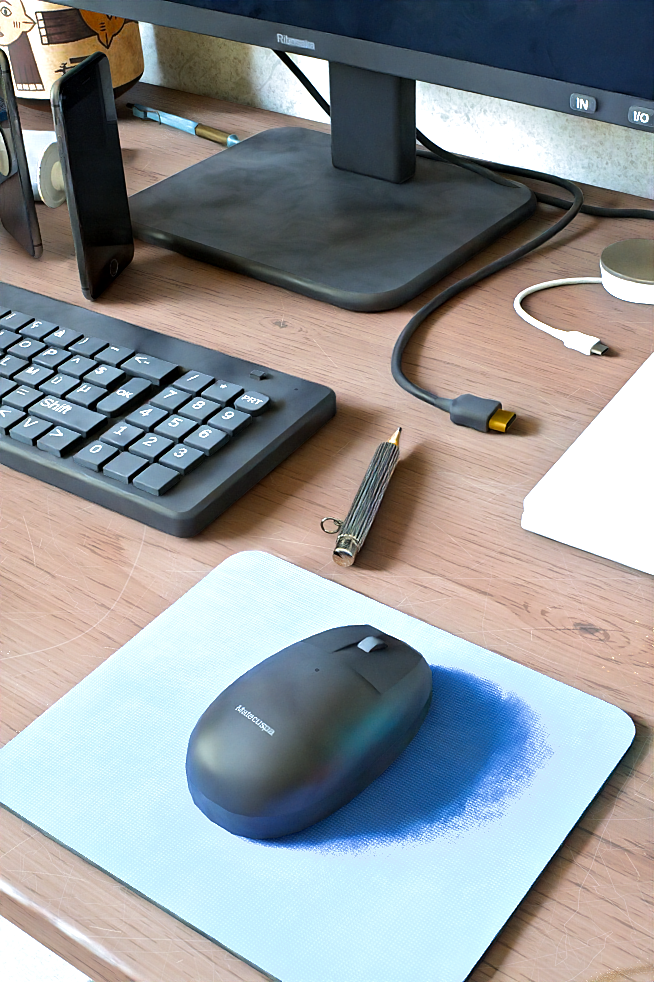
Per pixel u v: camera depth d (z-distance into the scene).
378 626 0.552
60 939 0.448
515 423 0.678
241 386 0.686
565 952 0.427
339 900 0.442
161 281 0.821
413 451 0.661
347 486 0.639
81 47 1.001
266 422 0.658
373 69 0.775
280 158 0.941
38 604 0.577
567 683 0.527
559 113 0.928
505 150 0.970
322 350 0.745
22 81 1.019
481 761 0.490
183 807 0.477
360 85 0.870
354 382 0.716
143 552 0.604
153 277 0.826
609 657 0.538
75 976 0.743
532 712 0.509
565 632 0.551
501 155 0.975
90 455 0.632
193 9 0.840
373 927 0.433
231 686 0.485
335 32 0.780
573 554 0.592
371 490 0.616
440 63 0.744
